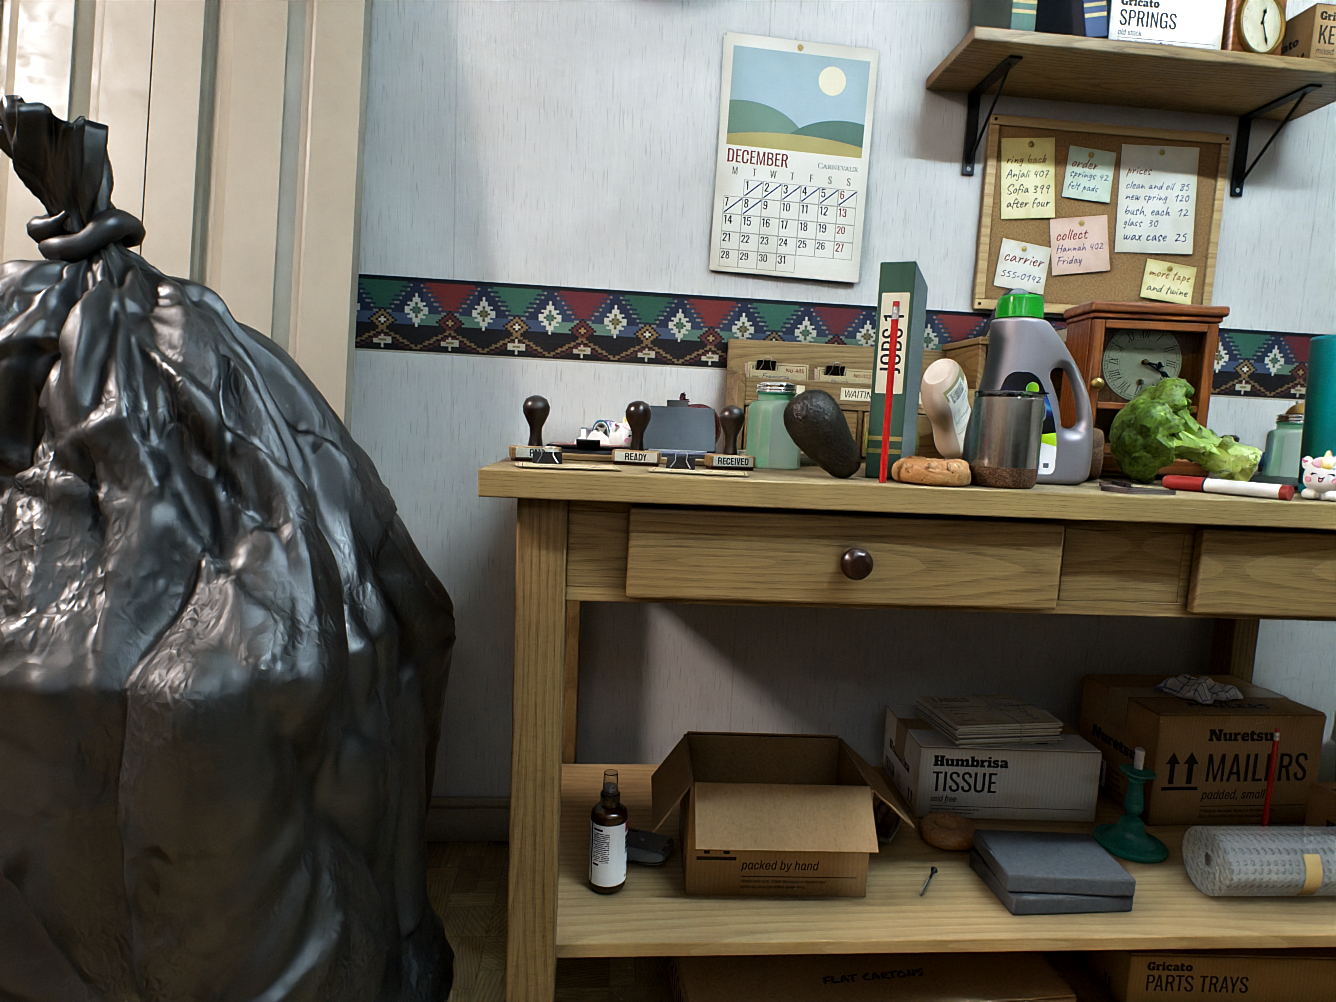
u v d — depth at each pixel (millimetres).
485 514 1434
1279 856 1211
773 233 1411
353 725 776
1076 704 1578
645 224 1398
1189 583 895
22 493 661
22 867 631
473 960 1173
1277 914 1060
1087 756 1276
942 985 1059
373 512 853
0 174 1184
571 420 1427
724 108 1382
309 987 698
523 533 818
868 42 1395
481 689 1471
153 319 705
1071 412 1243
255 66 1211
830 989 1041
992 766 1272
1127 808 1211
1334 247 1513
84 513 655
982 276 1447
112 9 1193
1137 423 1054
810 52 1384
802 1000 1018
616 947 938
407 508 1421
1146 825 1289
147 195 1189
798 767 1203
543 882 864
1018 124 1420
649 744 1511
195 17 1204
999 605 860
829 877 1048
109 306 688
